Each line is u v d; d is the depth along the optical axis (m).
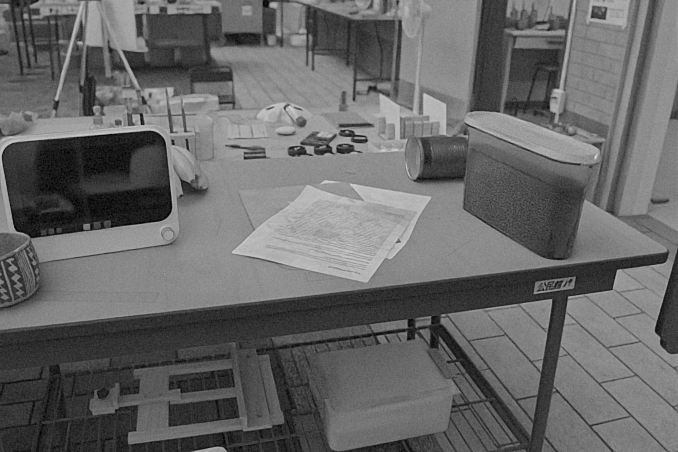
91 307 0.758
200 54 6.743
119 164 0.863
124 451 1.476
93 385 1.739
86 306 0.759
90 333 0.735
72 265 0.857
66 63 2.928
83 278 0.824
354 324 0.877
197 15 6.541
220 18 8.146
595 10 3.069
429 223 1.035
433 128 1.628
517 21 4.309
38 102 4.971
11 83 5.665
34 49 6.455
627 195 3.020
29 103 4.923
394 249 0.937
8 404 1.650
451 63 4.488
